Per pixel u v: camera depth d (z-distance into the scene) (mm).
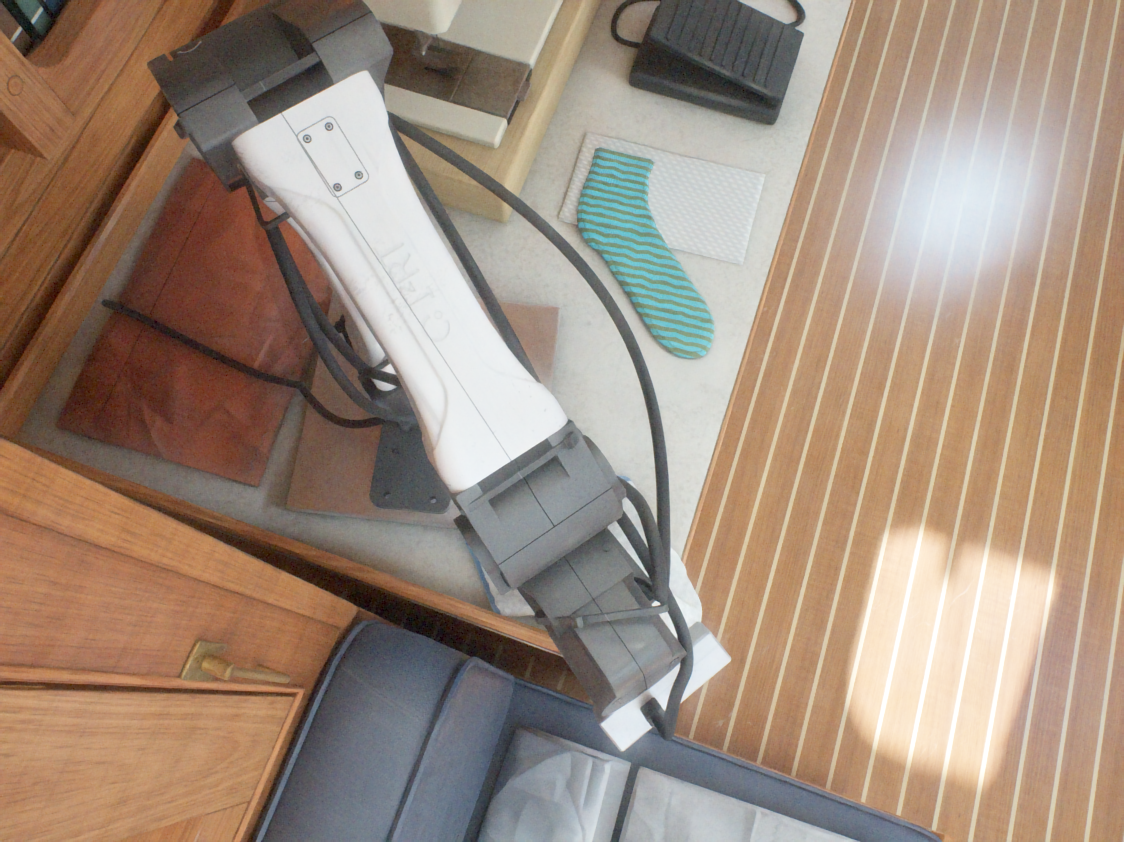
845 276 1649
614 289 820
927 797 1349
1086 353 1594
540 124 838
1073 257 1659
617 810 920
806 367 1588
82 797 324
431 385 382
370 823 534
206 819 457
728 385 787
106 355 792
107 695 318
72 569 273
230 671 384
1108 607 1443
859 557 1473
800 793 938
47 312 808
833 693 1401
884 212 1695
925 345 1601
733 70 837
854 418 1555
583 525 412
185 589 350
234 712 445
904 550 1476
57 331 783
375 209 364
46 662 275
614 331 805
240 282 816
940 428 1548
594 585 442
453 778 666
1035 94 1785
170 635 350
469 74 811
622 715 523
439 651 598
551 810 882
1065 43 1827
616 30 915
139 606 320
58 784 305
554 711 965
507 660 1421
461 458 389
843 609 1444
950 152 1739
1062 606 1444
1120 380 1576
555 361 796
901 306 1627
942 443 1538
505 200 495
